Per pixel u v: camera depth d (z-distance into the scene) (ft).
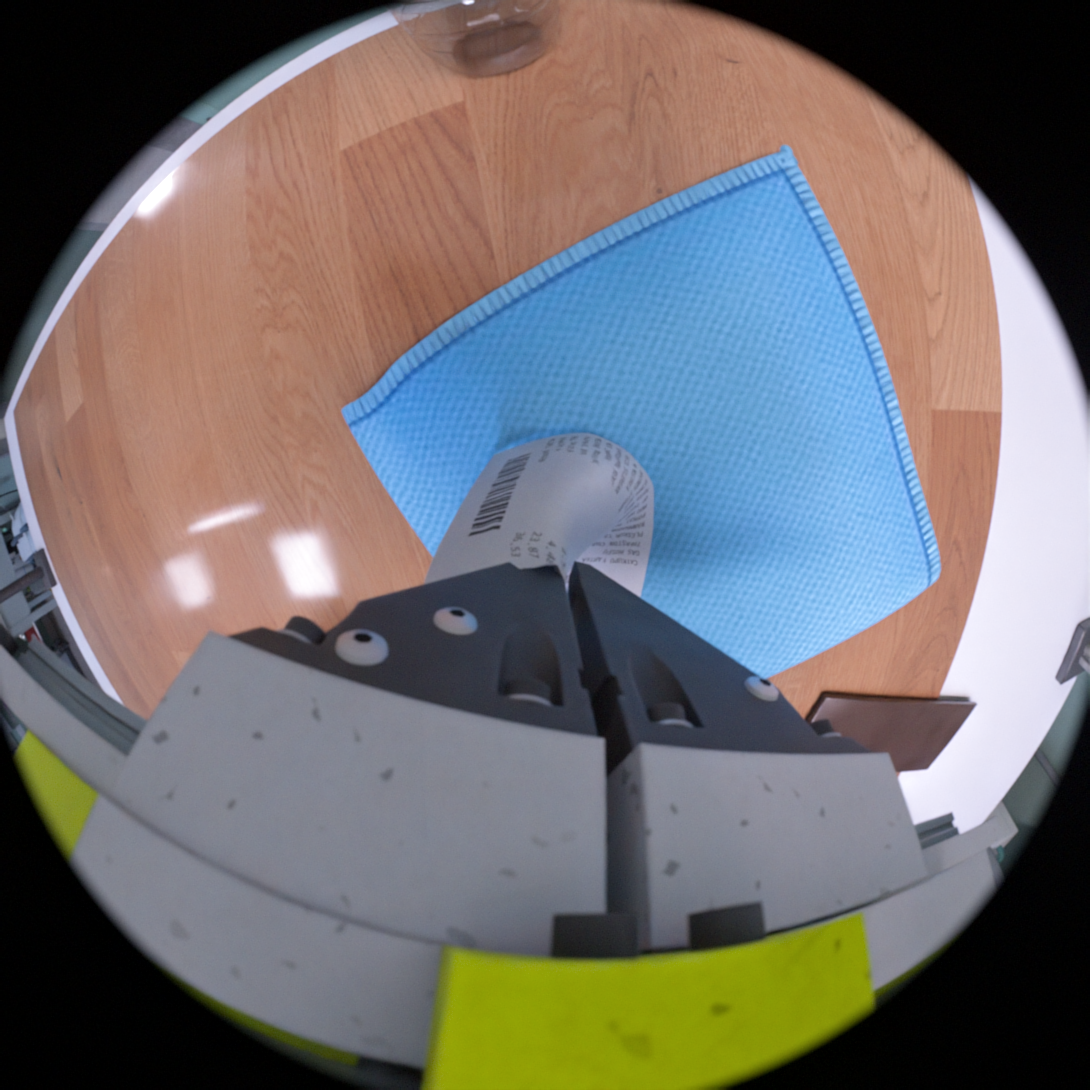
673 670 0.189
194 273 0.480
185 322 0.522
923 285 0.345
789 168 0.297
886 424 0.414
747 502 0.492
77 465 0.721
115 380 0.590
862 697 0.611
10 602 2.606
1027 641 0.516
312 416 0.568
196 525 0.701
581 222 0.414
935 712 0.591
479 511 0.353
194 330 0.527
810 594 0.509
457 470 0.506
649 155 0.359
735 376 0.434
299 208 0.429
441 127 0.366
